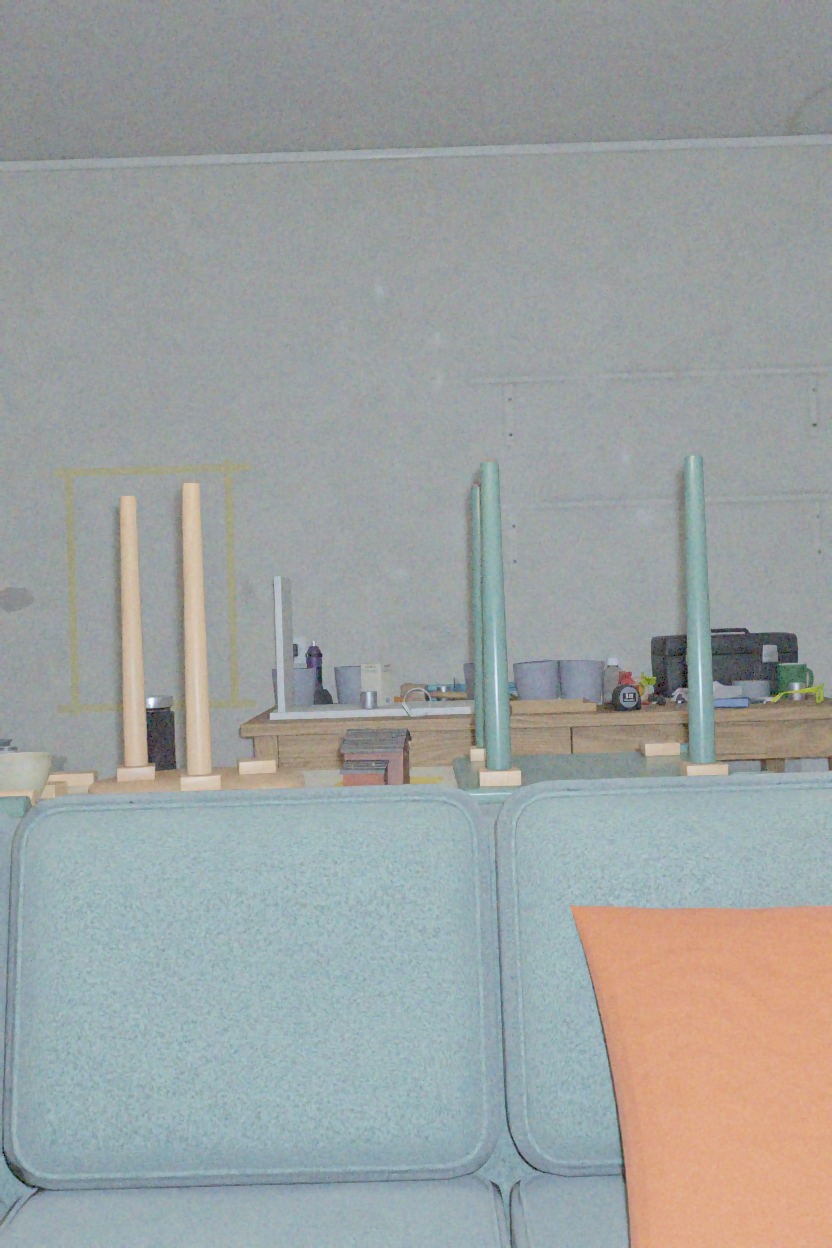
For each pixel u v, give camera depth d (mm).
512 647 3820
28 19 2942
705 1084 1005
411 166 3821
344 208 3822
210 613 3825
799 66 3324
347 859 1245
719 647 3550
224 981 1224
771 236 3817
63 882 1248
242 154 3802
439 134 3710
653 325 3818
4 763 1700
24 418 3827
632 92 3456
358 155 3800
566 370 3819
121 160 3803
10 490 3827
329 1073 1203
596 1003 1213
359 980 1226
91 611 3826
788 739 3097
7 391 3827
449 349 3821
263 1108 1199
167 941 1232
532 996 1236
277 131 3650
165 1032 1217
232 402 3824
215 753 3825
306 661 3654
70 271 3826
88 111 3469
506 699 1650
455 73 3302
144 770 1821
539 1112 1218
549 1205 1190
